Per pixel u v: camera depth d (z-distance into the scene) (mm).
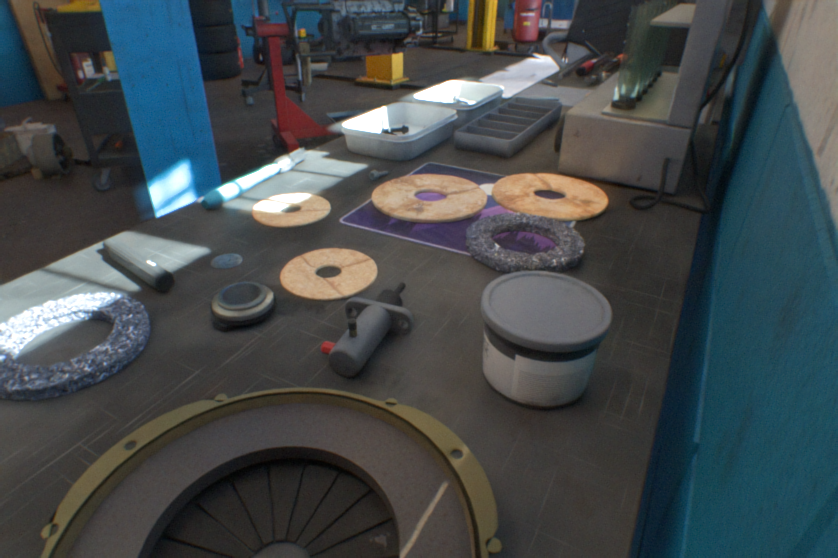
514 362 426
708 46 727
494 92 1341
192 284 610
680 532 370
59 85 5056
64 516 313
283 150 3874
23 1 4816
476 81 6087
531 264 626
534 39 7816
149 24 1939
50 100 5172
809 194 290
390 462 363
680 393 645
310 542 340
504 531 350
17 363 470
